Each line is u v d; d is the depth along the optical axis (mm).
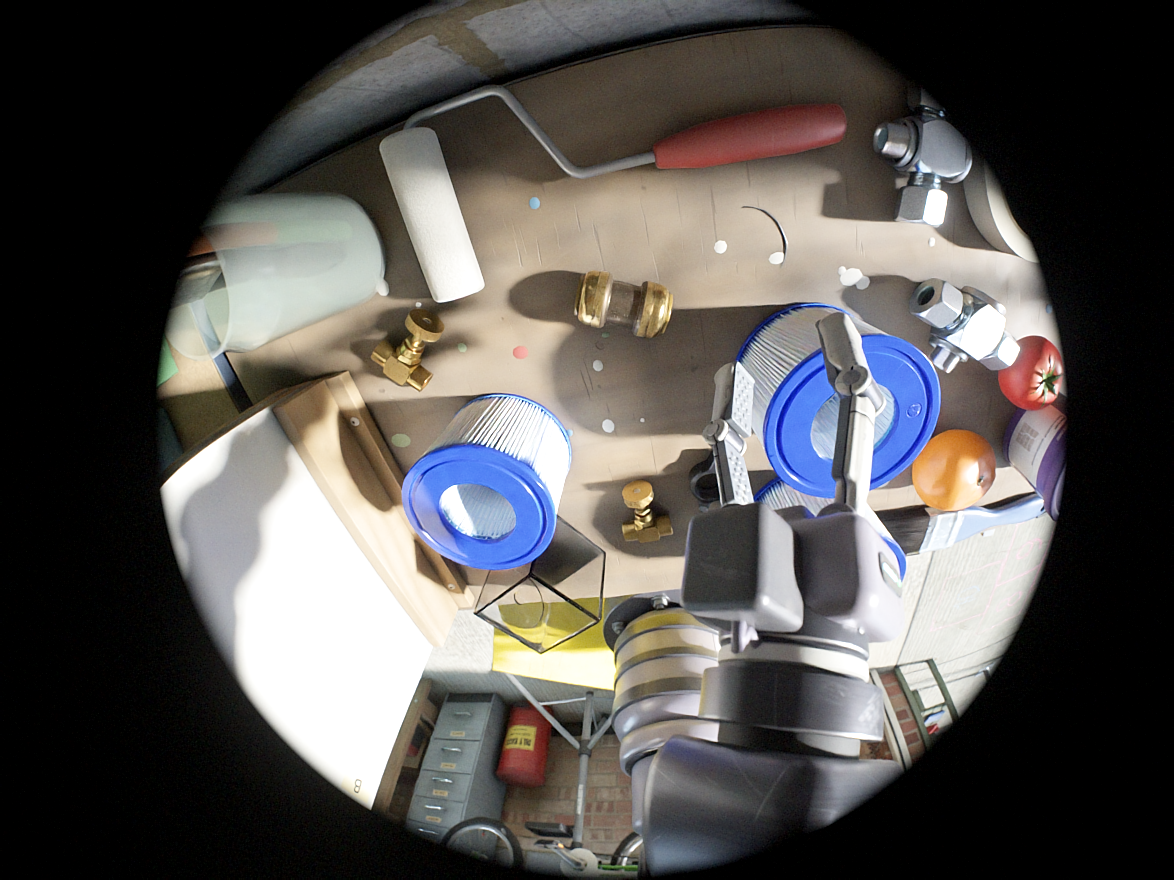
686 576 95
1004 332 241
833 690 76
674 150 210
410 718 1988
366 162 234
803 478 237
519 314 280
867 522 95
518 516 259
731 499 139
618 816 1840
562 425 319
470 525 285
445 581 400
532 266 264
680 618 485
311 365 305
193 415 334
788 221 243
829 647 86
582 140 227
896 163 206
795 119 195
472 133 227
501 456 238
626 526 351
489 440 249
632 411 312
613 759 2122
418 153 206
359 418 312
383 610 329
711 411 309
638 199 242
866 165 223
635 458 332
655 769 86
